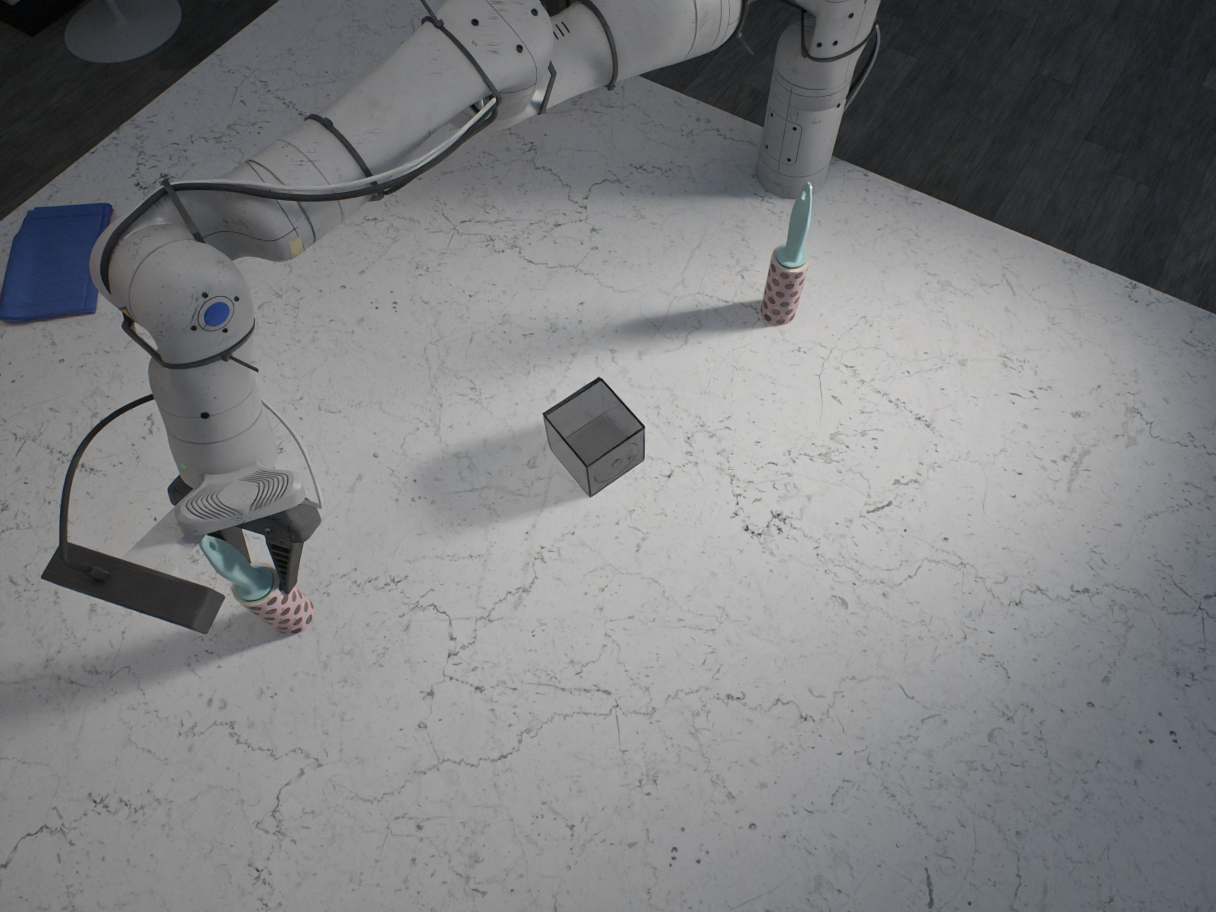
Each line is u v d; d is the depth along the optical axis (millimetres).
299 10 1325
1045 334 1001
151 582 600
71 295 1046
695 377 987
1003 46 2534
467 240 1094
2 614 875
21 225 1100
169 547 623
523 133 1183
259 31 1303
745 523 899
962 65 2500
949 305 1025
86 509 929
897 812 764
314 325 1037
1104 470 917
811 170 1070
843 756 787
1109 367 977
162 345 542
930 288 1038
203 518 619
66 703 830
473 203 1124
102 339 1036
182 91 1244
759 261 1065
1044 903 727
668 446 945
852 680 820
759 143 1161
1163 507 895
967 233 1077
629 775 785
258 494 636
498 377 994
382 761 797
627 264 1068
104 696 833
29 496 938
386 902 742
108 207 1121
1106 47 2519
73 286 1052
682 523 901
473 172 1151
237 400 617
